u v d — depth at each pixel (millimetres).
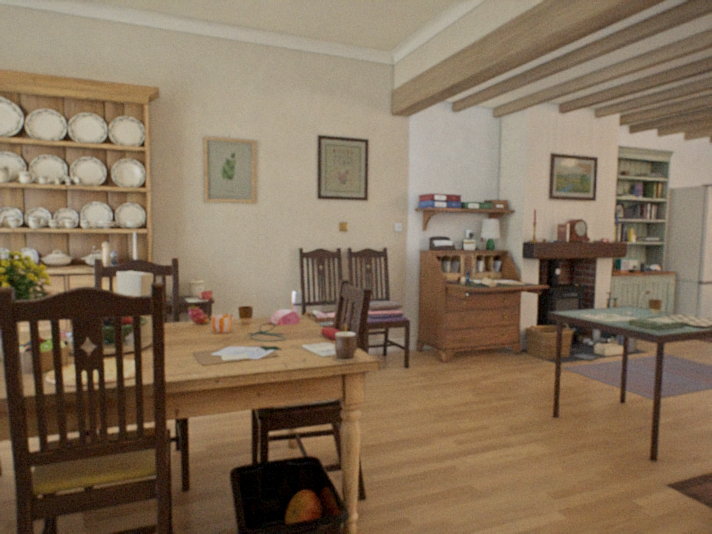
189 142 4128
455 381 4077
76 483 1511
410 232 5003
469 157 5202
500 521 2109
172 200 4113
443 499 2277
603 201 5424
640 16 3019
